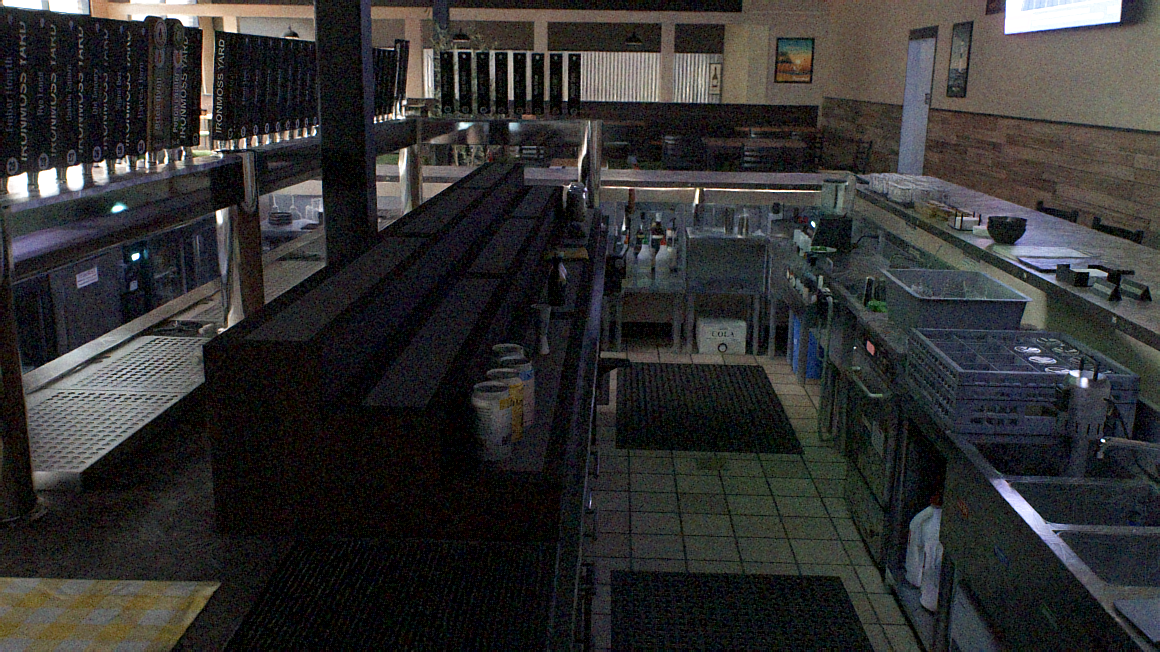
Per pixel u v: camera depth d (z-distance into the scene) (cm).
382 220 464.0
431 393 160.9
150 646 124.7
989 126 867.9
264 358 149.4
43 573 142.3
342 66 274.4
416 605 134.0
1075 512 252.6
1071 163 708.7
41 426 191.8
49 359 430.9
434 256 240.8
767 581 353.1
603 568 362.0
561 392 194.9
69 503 165.2
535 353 221.9
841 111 1451.9
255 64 279.3
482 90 468.4
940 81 1008.6
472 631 127.2
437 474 152.7
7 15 165.1
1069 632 206.4
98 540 152.5
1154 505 247.2
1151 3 609.4
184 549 150.1
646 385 574.0
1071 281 337.7
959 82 946.3
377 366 174.9
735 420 518.1
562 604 136.4
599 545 379.6
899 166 1148.6
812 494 429.6
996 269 403.3
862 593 347.6
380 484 153.5
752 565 366.2
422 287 226.9
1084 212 687.2
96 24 193.0
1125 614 187.4
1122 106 641.4
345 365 163.5
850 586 352.3
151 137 224.1
